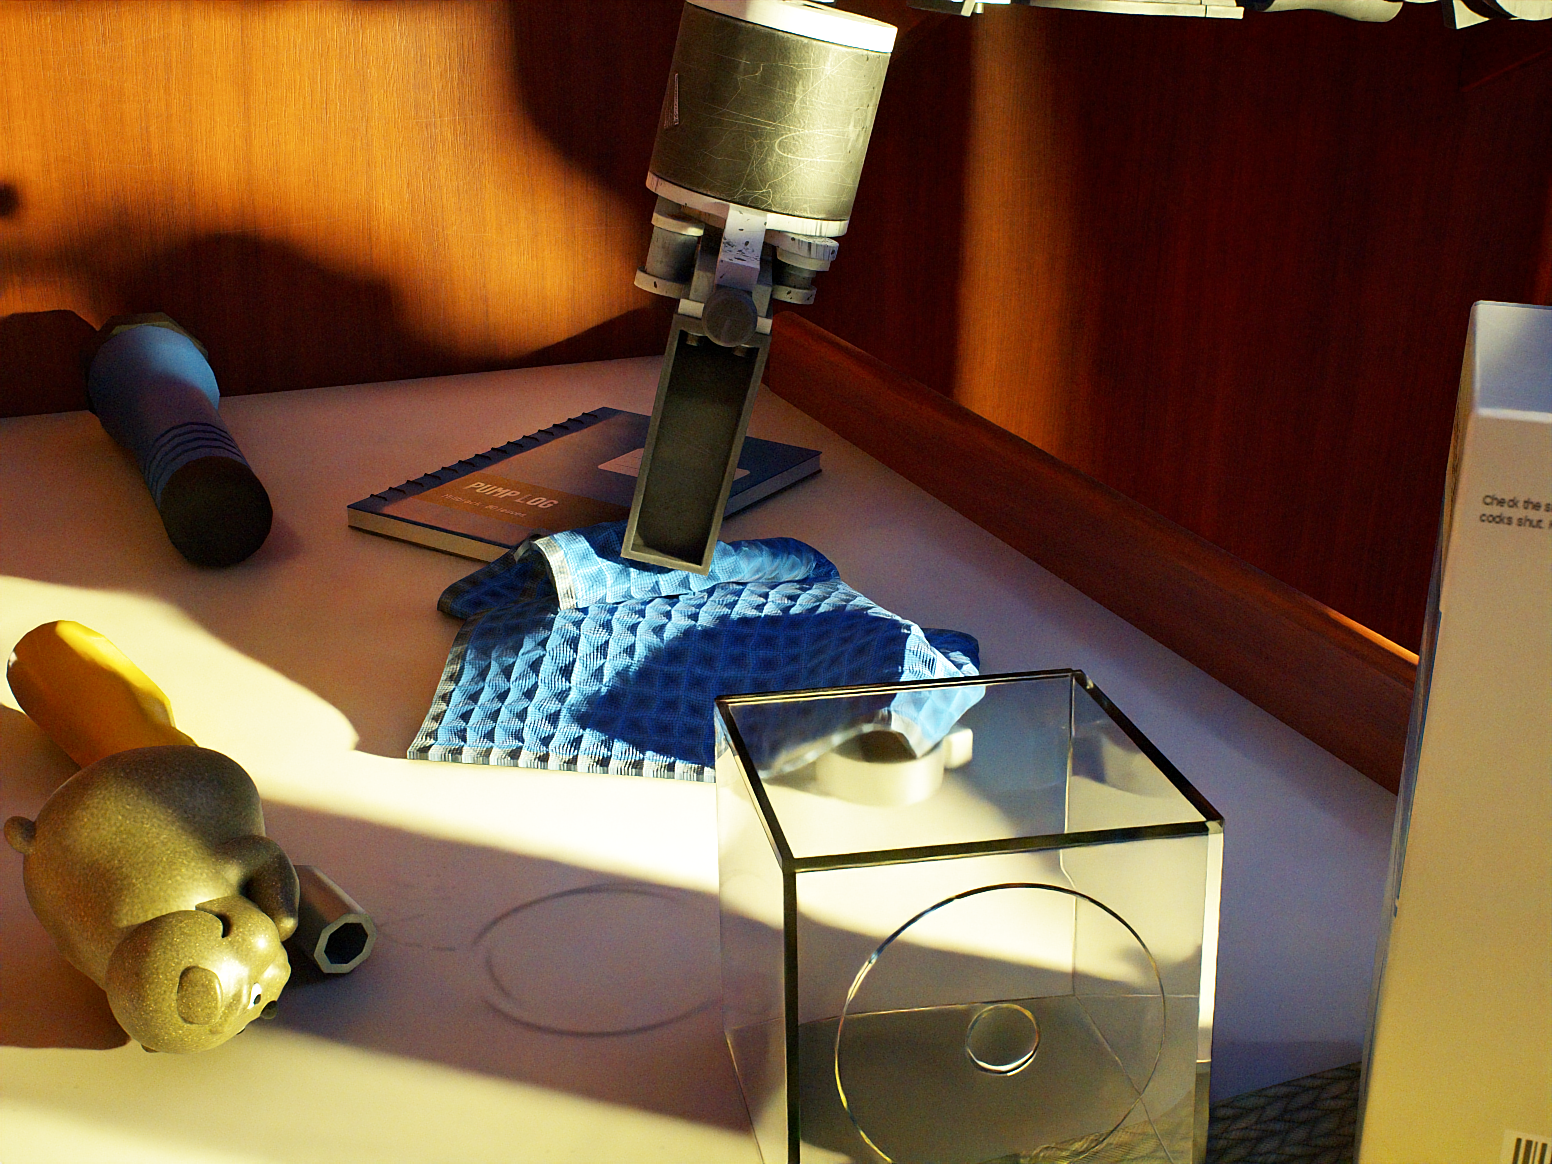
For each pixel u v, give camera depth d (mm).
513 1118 393
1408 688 517
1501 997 328
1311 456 1113
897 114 937
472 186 866
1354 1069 405
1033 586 662
